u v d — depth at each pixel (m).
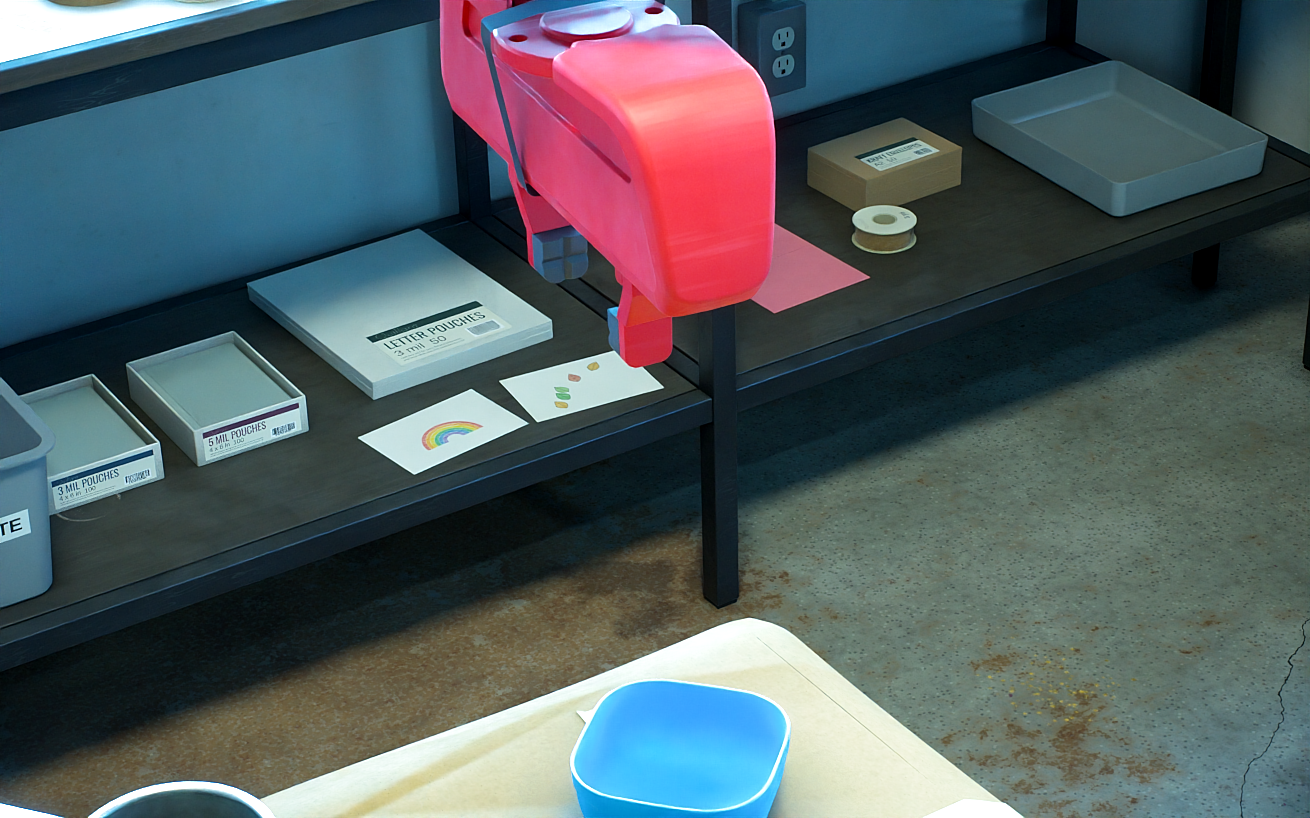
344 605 3.092
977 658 2.972
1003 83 3.623
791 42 3.481
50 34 2.360
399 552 3.184
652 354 0.941
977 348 3.569
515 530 3.219
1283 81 3.884
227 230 3.198
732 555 3.039
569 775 1.377
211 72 2.423
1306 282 3.704
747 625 1.510
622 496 3.278
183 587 2.646
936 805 1.348
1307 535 3.165
